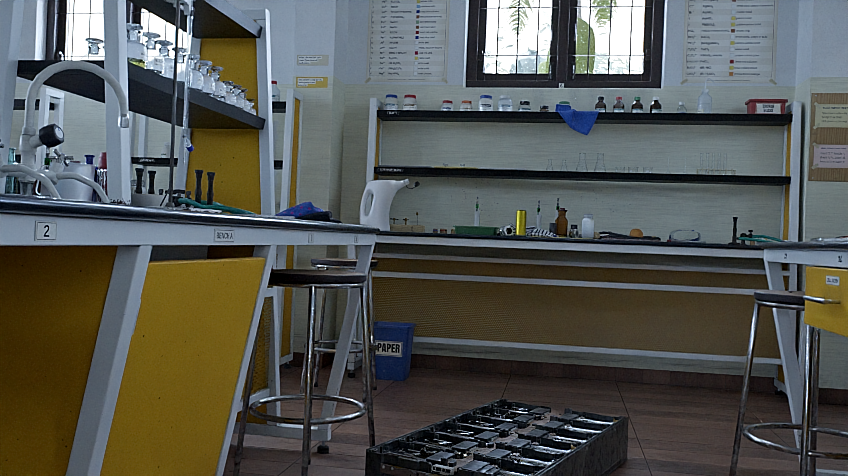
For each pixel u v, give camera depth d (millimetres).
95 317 1261
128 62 1928
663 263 4453
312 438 2782
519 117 4416
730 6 4400
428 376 4427
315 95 4564
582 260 4532
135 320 1283
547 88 4575
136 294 1264
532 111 4397
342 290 4782
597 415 2896
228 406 1789
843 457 2100
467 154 4654
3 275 1290
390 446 2360
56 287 1273
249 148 2840
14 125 5183
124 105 1757
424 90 4702
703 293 4189
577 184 4541
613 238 3979
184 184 2875
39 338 1278
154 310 1347
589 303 4524
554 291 4559
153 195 2162
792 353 2505
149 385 1395
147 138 4708
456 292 4422
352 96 4780
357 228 2469
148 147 5013
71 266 1269
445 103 4541
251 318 1796
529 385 4270
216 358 1656
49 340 1275
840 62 4068
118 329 1246
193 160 2877
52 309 1274
